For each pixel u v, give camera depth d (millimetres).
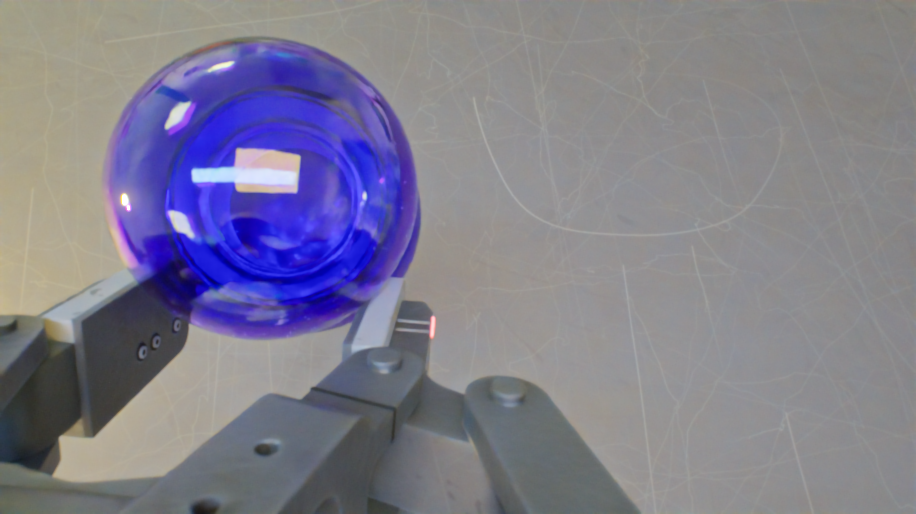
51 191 359
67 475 308
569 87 389
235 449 60
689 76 393
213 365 327
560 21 406
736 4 413
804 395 326
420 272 346
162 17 402
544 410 81
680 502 308
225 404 320
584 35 402
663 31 404
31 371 87
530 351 332
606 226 357
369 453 72
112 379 107
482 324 337
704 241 355
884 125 383
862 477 313
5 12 402
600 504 64
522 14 407
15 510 57
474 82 389
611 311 340
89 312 100
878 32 407
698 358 332
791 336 337
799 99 388
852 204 364
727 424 321
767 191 366
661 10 410
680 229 357
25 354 85
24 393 89
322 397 79
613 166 370
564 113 382
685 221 359
